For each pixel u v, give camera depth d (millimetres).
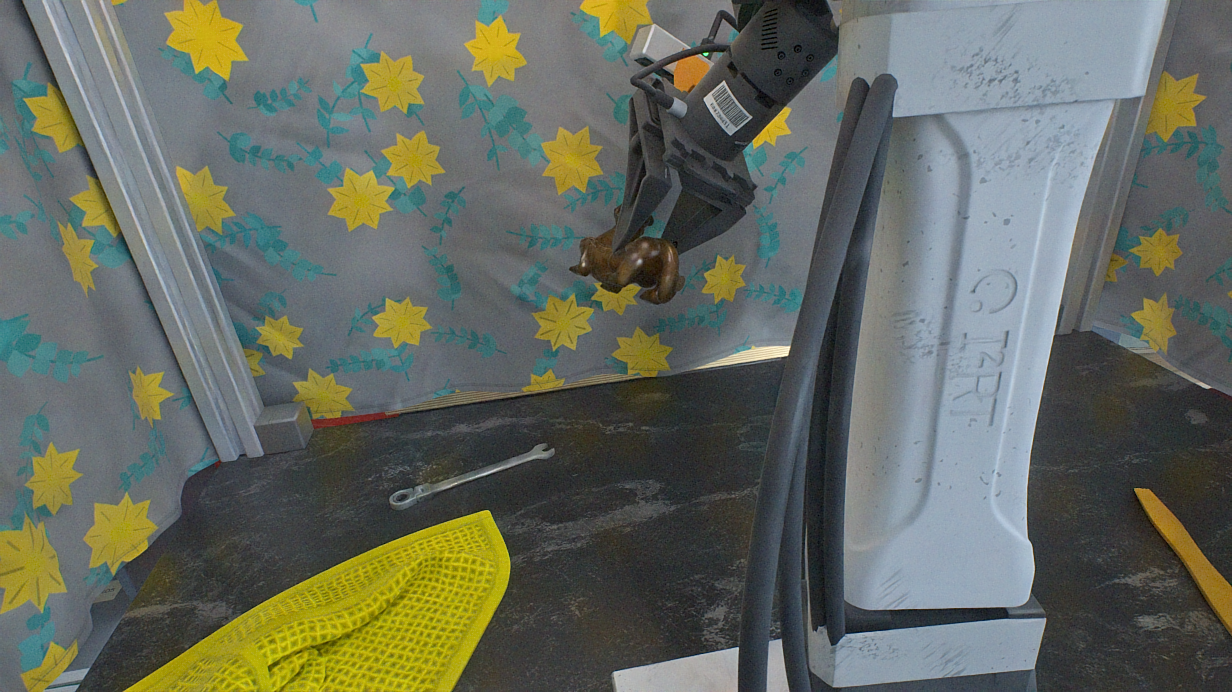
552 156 626
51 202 488
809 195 688
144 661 440
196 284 569
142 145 517
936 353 192
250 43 544
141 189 529
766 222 705
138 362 573
